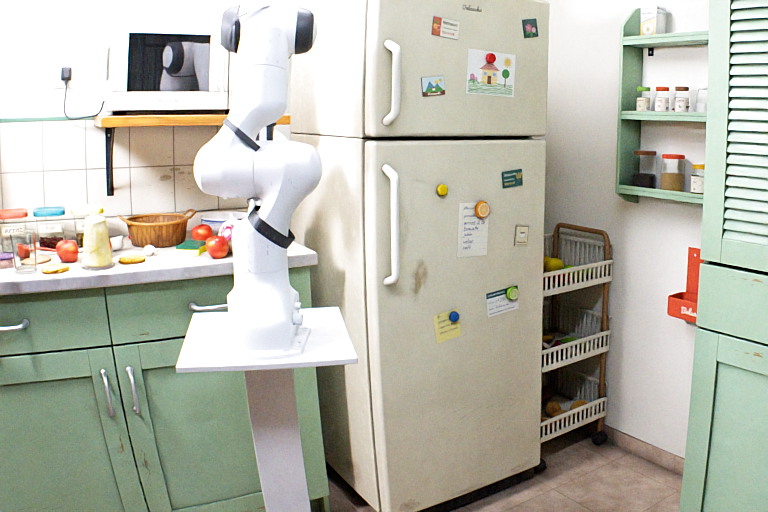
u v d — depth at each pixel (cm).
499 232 193.6
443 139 185.1
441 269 180.3
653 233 227.8
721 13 151.4
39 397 119.2
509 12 189.1
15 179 146.8
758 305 147.6
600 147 244.4
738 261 151.3
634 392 236.8
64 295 124.8
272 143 117.7
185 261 149.1
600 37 241.8
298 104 200.2
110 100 142.1
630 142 226.1
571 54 253.3
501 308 196.3
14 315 114.8
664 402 226.5
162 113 180.9
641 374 234.0
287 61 122.6
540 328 208.2
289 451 120.8
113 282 131.6
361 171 168.2
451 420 186.1
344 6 173.2
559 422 231.4
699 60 210.5
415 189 172.6
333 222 182.7
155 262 145.1
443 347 182.6
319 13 186.4
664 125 222.3
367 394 173.9
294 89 202.6
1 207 143.7
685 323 218.9
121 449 134.1
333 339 122.7
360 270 171.1
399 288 171.3
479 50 183.0
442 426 184.0
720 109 153.2
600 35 241.8
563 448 240.9
